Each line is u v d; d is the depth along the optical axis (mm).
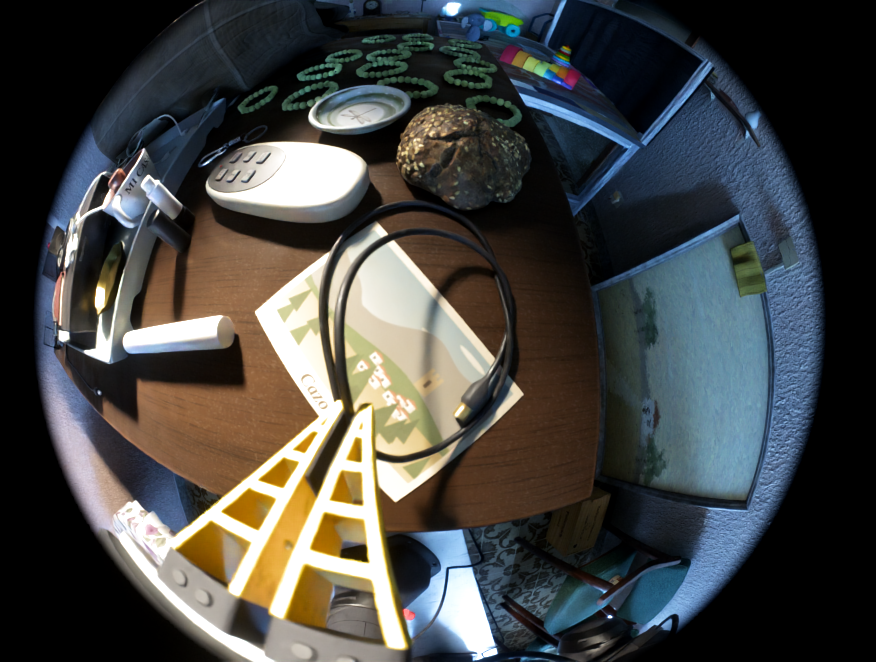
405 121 186
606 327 1116
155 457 95
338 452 62
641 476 712
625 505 809
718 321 473
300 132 174
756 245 246
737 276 360
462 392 138
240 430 118
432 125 138
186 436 109
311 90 197
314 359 134
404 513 119
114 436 318
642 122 543
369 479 53
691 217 577
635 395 879
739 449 253
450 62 239
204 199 150
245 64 137
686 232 627
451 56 249
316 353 135
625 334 984
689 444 516
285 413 125
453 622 280
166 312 126
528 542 826
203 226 145
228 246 143
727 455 303
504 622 698
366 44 254
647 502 668
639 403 846
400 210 161
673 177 613
